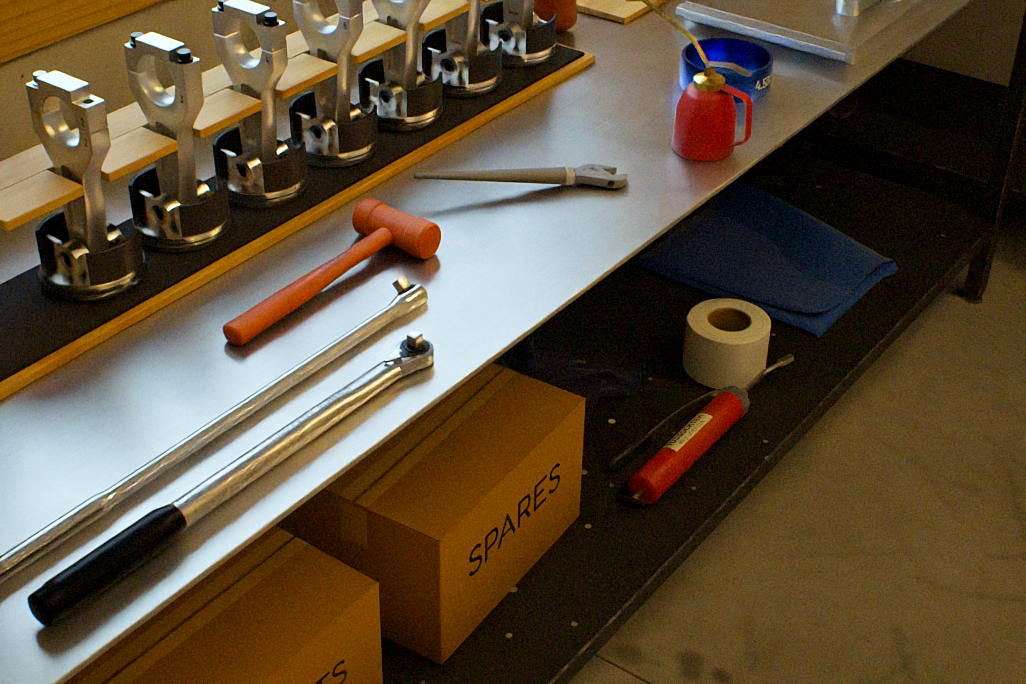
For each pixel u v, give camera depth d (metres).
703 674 2.472
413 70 2.013
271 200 1.826
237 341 1.610
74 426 1.497
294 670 1.885
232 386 1.558
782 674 2.474
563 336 2.902
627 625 2.563
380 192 1.913
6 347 1.579
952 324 3.362
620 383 2.764
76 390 1.548
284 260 1.770
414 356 1.576
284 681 1.875
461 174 1.888
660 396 2.743
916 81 3.924
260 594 1.956
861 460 2.949
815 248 3.114
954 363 3.234
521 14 2.185
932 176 3.548
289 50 1.900
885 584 2.657
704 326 2.746
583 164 1.986
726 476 2.554
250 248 1.768
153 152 1.661
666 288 3.054
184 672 1.841
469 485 2.148
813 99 2.166
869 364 2.896
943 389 3.153
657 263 3.112
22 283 1.685
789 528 2.778
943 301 3.441
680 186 1.939
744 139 1.976
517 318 1.673
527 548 2.319
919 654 2.517
